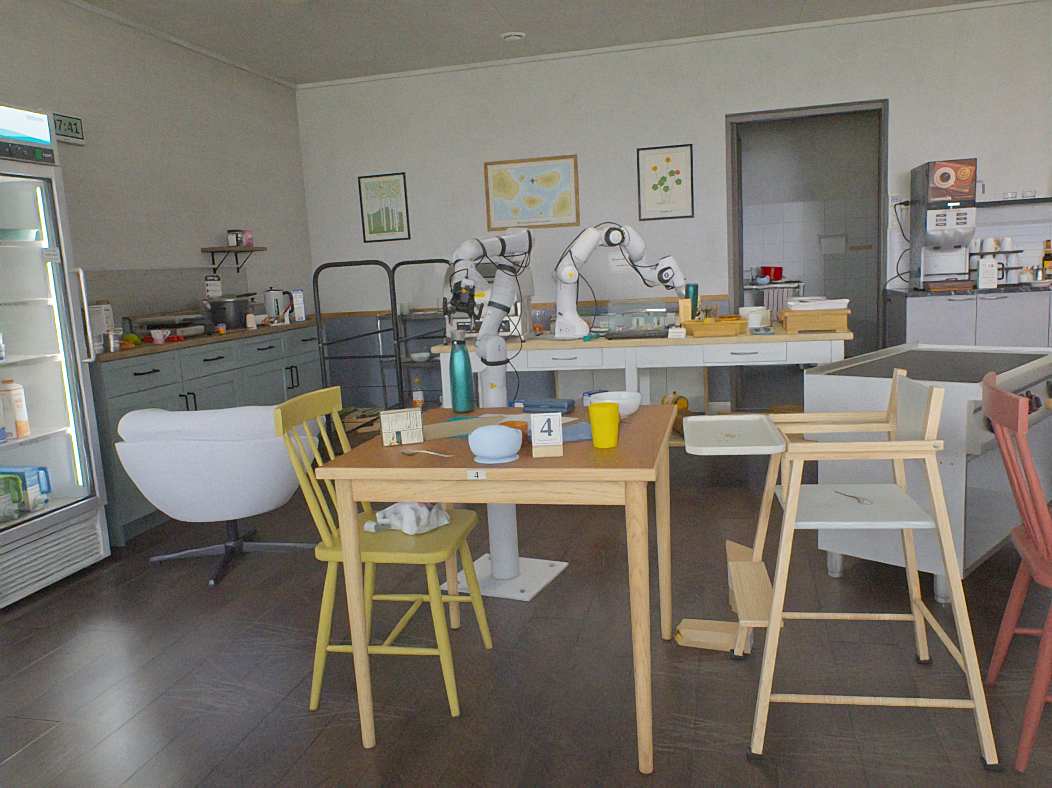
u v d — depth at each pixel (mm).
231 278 5693
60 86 4262
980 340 5173
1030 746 1845
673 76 5909
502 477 1854
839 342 4005
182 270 5182
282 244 6362
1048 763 1883
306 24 5016
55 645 2826
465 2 4777
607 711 2209
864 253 8306
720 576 3091
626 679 2372
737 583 2209
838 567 3005
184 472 3209
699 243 6053
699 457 4935
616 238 4474
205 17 4774
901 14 5478
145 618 3012
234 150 5763
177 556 3599
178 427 3172
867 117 8105
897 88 5585
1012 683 2230
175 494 3269
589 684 2356
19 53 4018
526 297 4573
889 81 5590
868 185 8202
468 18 5085
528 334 4508
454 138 6355
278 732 2200
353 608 2034
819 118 8208
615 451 1951
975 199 5093
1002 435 1941
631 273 6205
